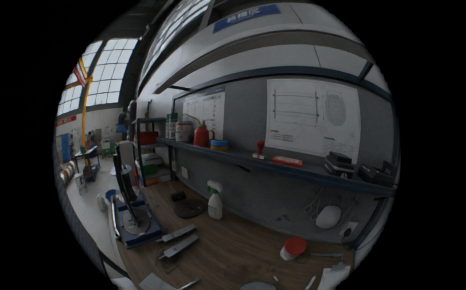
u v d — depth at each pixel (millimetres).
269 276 224
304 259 256
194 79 764
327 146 306
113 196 534
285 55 351
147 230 374
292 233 446
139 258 219
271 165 296
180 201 757
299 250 271
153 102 1464
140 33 3280
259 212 527
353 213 201
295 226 403
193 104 734
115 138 4998
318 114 311
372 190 88
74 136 1887
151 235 369
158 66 1957
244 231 524
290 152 407
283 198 442
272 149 455
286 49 335
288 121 394
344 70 183
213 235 489
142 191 773
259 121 472
